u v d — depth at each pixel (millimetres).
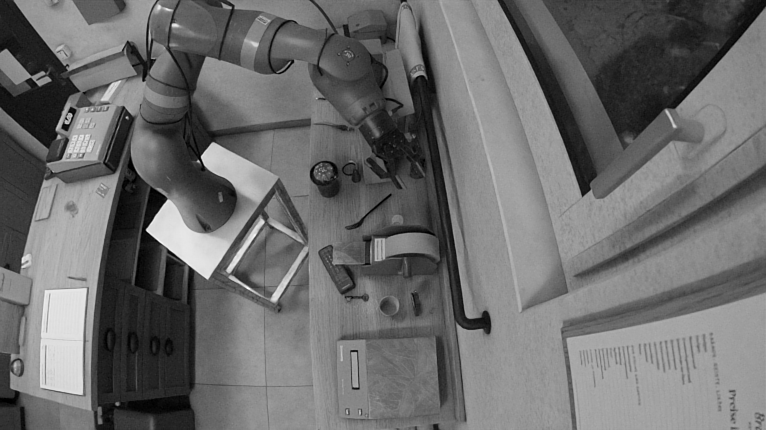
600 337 293
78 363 898
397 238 964
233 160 1253
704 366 161
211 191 1049
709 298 163
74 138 1082
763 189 176
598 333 297
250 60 620
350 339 1026
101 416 1365
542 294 536
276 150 2322
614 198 378
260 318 1903
